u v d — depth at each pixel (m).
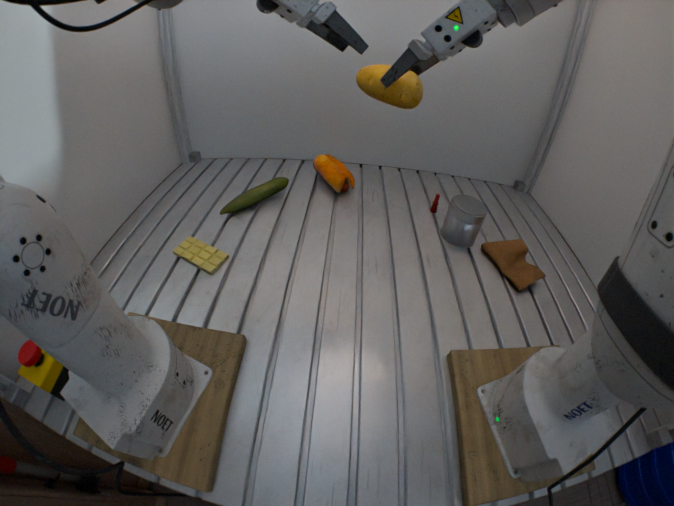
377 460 0.251
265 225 0.537
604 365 0.090
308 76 0.601
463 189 0.709
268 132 0.710
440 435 0.272
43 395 0.222
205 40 0.521
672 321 0.055
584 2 0.343
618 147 0.382
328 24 0.215
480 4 0.182
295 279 0.441
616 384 0.082
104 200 0.449
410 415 0.292
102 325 0.158
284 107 0.660
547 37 0.444
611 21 0.305
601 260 0.448
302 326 0.378
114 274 0.410
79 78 0.300
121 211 0.510
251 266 0.454
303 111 0.667
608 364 0.087
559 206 0.607
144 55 0.451
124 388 0.187
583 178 0.507
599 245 0.457
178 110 0.627
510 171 0.734
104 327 0.160
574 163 0.536
